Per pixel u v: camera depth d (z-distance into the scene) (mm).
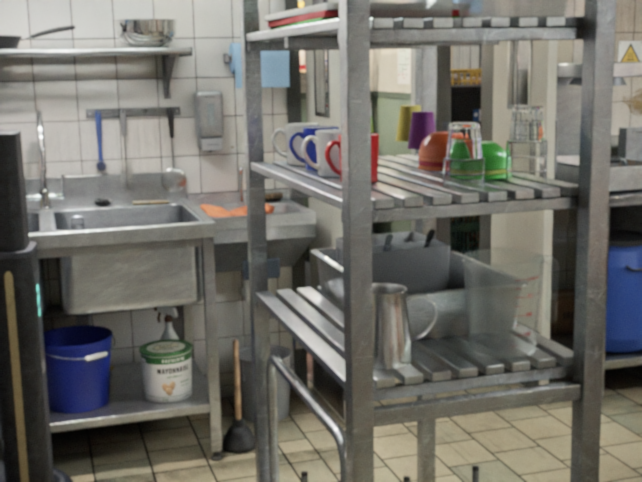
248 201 2288
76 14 3732
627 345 4027
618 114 4528
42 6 3691
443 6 1818
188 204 3765
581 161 1691
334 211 3761
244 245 3703
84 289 3294
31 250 2525
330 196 1656
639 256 3976
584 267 1706
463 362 1741
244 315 4148
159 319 3852
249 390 3860
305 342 1892
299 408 4037
